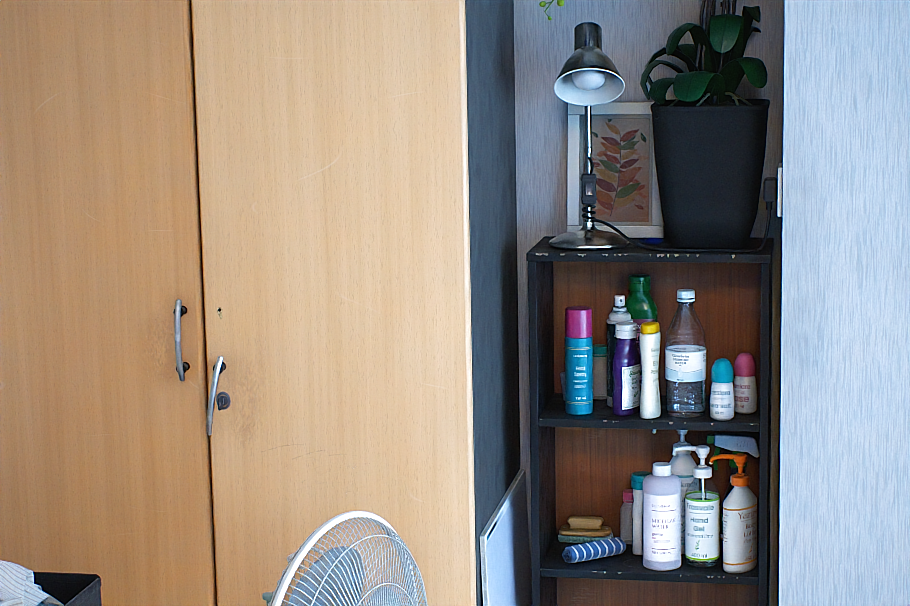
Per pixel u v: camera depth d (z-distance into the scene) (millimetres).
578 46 3175
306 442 3082
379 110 2963
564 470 3524
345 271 3019
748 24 3215
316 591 2771
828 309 3077
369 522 3085
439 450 3040
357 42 2951
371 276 3012
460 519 3054
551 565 3358
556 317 3477
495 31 3201
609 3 3381
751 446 3389
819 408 3108
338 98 2973
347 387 3052
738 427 3229
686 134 3171
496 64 3216
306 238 3022
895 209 3030
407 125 2959
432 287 2996
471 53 2977
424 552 3075
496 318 3248
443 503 3055
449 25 2919
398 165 2973
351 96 2968
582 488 3523
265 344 3066
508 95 3348
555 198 3460
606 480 3512
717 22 3145
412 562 2923
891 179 3023
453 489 3047
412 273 2999
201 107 3018
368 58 2953
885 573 3134
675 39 3177
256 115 3003
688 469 3385
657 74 3386
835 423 3107
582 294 3460
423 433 3041
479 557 3107
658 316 3440
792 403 3115
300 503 3102
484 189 3112
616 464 3503
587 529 3496
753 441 3387
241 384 3086
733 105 3213
